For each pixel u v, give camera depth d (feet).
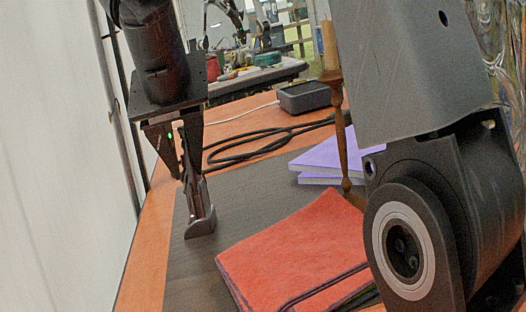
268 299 1.294
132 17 1.314
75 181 1.708
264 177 2.374
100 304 1.777
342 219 1.563
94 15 2.365
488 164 0.555
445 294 0.544
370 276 1.256
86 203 1.814
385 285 0.650
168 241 2.012
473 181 0.531
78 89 1.931
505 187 0.558
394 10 0.506
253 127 3.528
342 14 0.581
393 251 0.631
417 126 0.539
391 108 0.567
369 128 0.619
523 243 0.632
